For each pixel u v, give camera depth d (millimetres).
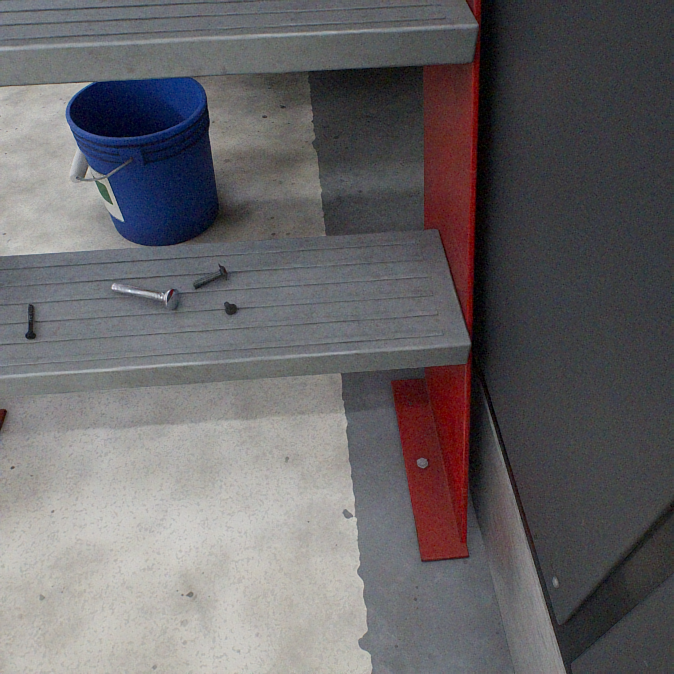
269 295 582
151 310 569
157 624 598
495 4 482
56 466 712
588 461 373
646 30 282
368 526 660
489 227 538
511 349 502
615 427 337
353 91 1271
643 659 324
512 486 540
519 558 526
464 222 540
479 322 590
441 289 584
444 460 695
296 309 569
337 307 570
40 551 646
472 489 672
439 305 570
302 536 654
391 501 678
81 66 456
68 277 601
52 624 599
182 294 584
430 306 570
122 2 491
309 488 690
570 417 395
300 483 694
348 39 456
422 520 657
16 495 688
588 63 339
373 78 1306
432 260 611
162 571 631
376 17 463
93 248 960
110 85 924
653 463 301
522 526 518
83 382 536
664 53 269
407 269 603
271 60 464
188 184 900
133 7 484
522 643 534
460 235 556
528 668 523
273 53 460
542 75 402
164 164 853
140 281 596
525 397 476
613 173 320
